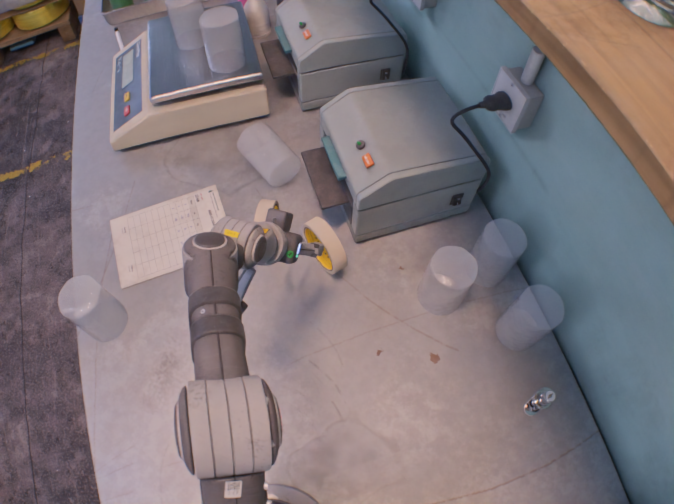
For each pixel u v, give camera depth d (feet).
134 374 2.168
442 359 2.254
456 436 2.067
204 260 1.090
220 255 1.114
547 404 2.044
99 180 2.752
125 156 2.849
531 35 0.833
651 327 1.645
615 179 1.667
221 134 2.947
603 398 2.054
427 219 2.580
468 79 2.547
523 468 1.986
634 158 0.677
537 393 2.107
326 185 2.431
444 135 2.280
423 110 2.360
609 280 1.852
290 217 1.626
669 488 1.637
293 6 2.850
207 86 2.657
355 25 2.714
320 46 2.609
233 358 0.902
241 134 2.949
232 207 2.667
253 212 2.653
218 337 0.934
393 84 2.447
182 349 2.244
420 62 3.082
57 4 7.094
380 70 2.926
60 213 5.702
